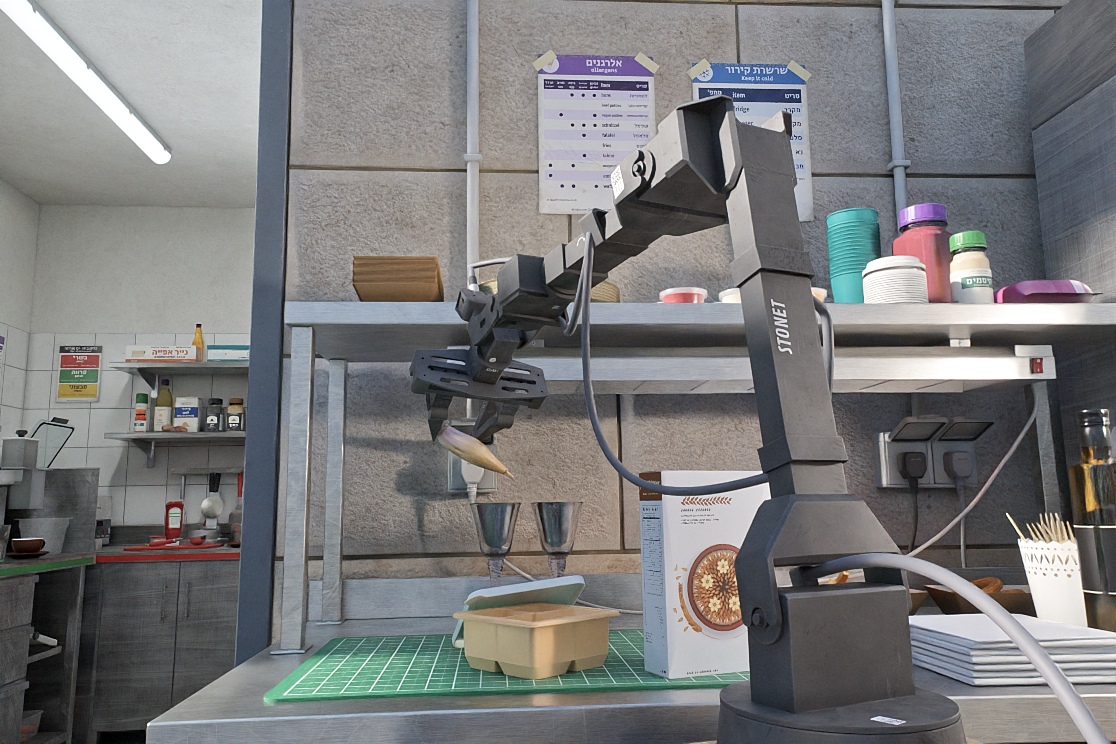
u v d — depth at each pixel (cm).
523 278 76.5
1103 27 135.6
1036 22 163.0
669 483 85.9
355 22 153.0
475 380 92.1
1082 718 31.0
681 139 55.0
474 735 72.8
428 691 79.0
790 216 54.4
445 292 146.6
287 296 144.4
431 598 133.6
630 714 74.0
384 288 116.8
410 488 141.0
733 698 47.3
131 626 374.4
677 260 150.6
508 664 85.2
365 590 133.1
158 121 366.8
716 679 82.5
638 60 155.6
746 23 158.7
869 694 46.3
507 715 73.2
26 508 351.0
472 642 89.4
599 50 155.6
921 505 146.8
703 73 156.1
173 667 373.3
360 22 153.0
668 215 63.2
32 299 455.8
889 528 145.8
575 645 86.8
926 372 121.6
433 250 147.6
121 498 443.2
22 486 352.2
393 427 142.4
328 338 118.1
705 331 117.0
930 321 114.9
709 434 146.1
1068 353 143.0
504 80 153.4
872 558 42.4
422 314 109.9
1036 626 89.2
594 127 153.0
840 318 114.0
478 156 147.6
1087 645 81.6
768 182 54.4
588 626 88.3
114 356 454.1
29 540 334.9
